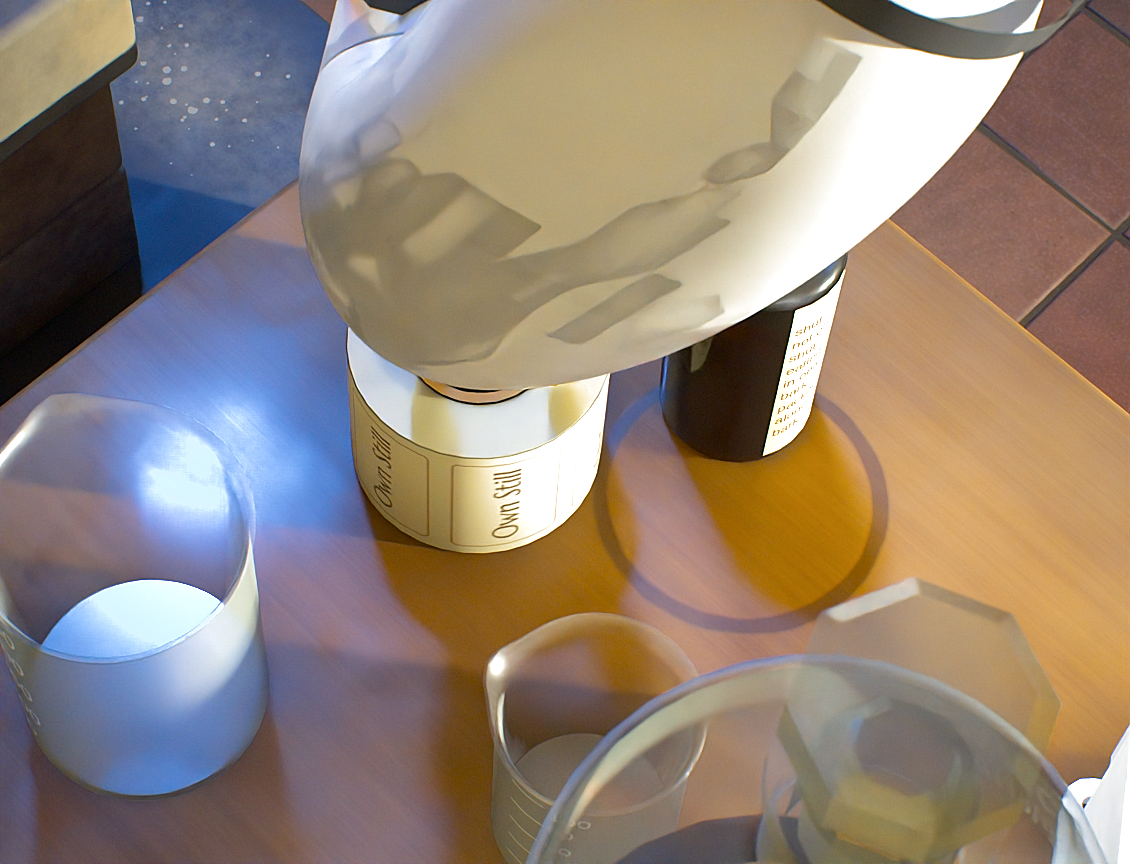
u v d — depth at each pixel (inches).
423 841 26.15
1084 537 28.33
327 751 26.62
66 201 33.71
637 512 28.25
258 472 28.30
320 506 28.11
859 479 28.59
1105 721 27.17
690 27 13.15
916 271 30.08
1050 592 27.95
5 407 28.60
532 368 17.16
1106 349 71.10
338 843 26.10
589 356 16.82
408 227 15.76
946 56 13.09
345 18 17.35
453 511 27.09
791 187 13.90
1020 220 73.28
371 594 27.59
